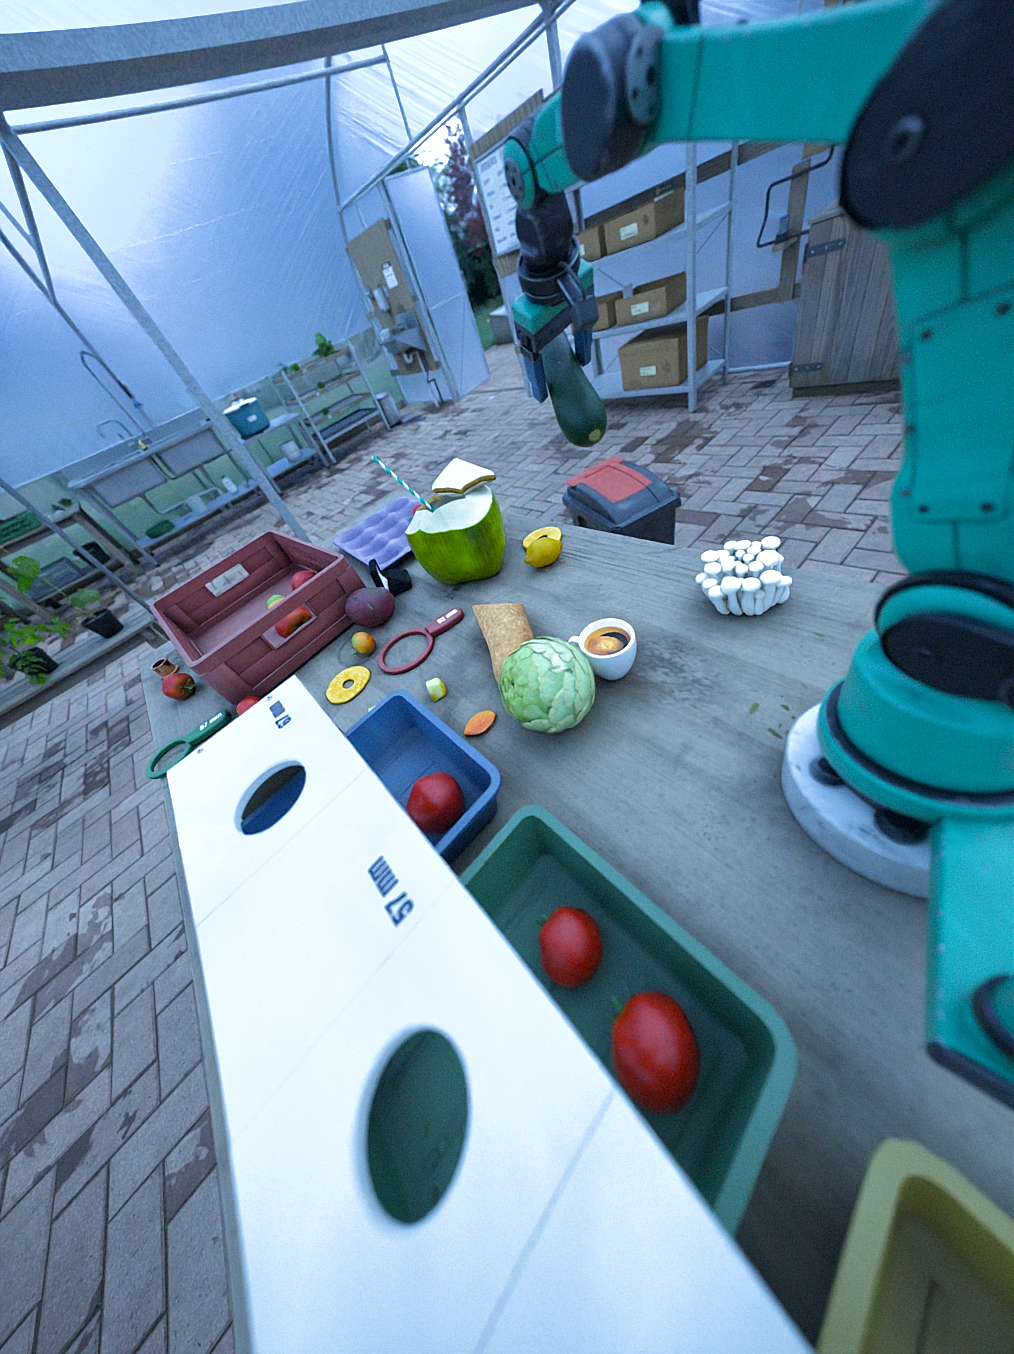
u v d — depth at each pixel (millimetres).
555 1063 200
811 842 353
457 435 4523
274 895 306
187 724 771
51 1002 1409
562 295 405
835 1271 233
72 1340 910
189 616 973
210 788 407
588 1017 320
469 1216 179
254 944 286
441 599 795
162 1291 903
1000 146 132
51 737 2644
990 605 199
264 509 4897
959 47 131
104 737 2451
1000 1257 201
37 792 2274
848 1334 191
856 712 283
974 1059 205
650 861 379
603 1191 173
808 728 370
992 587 199
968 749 238
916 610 224
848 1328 192
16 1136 1180
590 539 776
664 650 540
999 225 155
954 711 237
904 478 212
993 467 183
